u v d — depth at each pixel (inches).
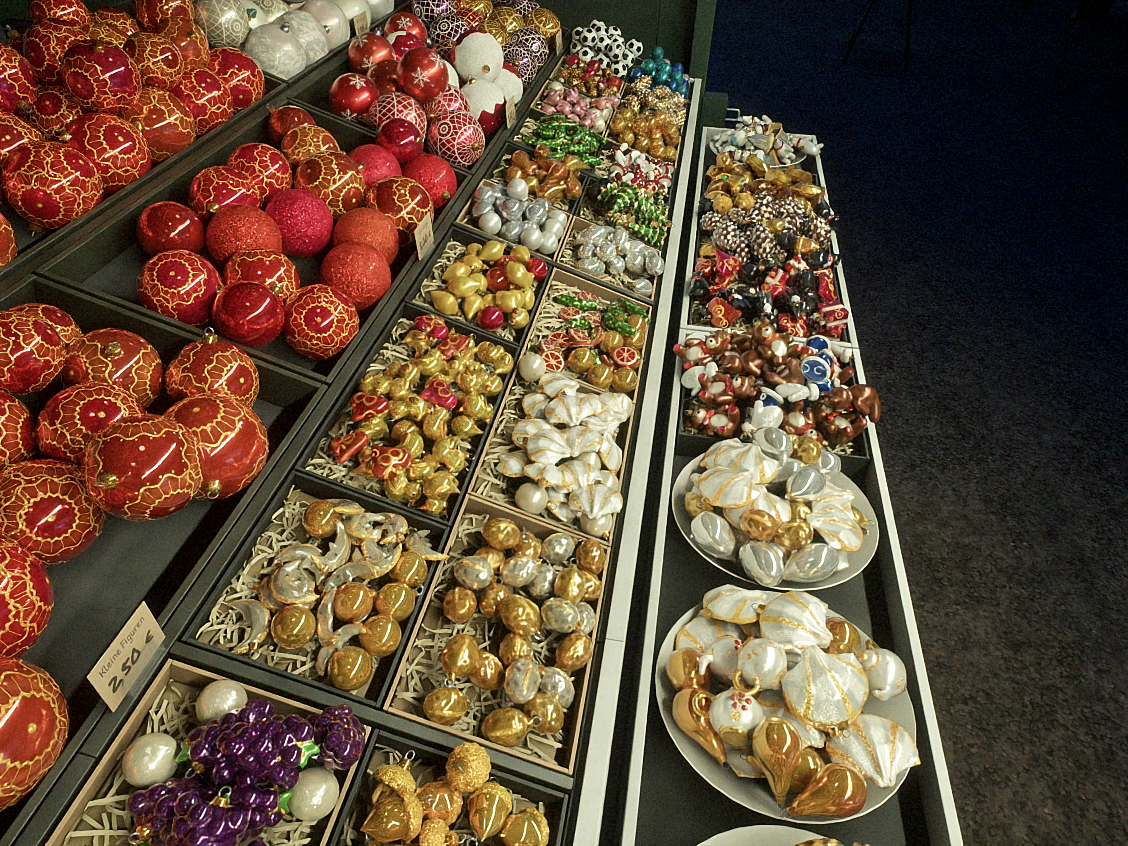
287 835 17.13
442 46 48.17
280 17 43.53
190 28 35.60
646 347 34.67
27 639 17.54
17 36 33.24
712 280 47.33
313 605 20.82
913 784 24.86
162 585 21.12
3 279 25.27
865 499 32.55
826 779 22.17
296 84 41.39
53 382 24.62
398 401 26.10
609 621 23.05
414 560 21.76
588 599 23.53
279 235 30.53
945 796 23.17
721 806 24.17
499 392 29.07
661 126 52.34
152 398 23.96
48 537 19.00
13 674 15.82
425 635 21.60
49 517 18.94
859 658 25.35
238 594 20.48
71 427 20.50
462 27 51.57
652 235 41.28
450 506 25.04
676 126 52.21
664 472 33.64
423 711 19.56
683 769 25.03
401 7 54.38
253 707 17.29
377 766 18.75
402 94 40.59
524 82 52.63
